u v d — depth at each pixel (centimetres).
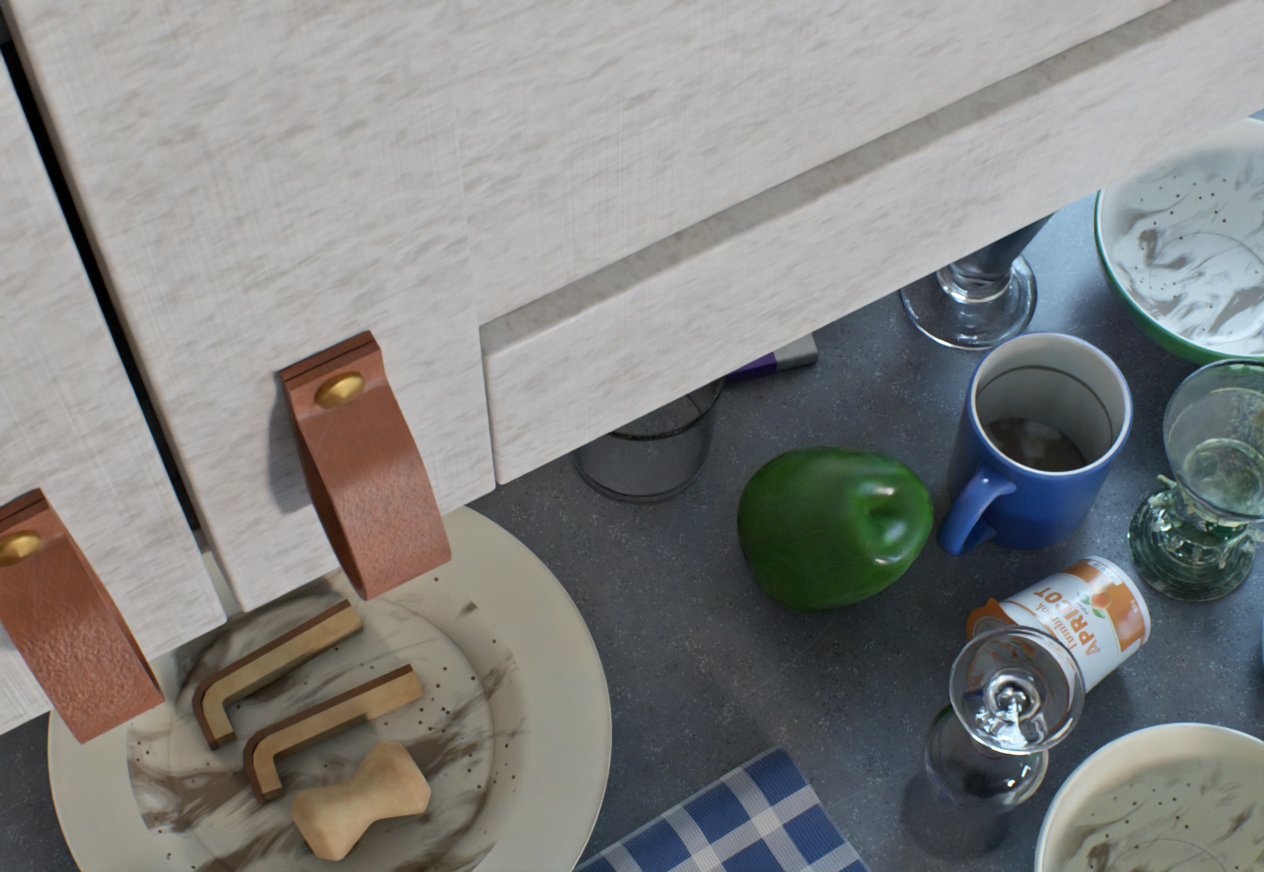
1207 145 122.1
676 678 113.7
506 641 112.4
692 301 58.4
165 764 110.6
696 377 62.5
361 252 48.0
